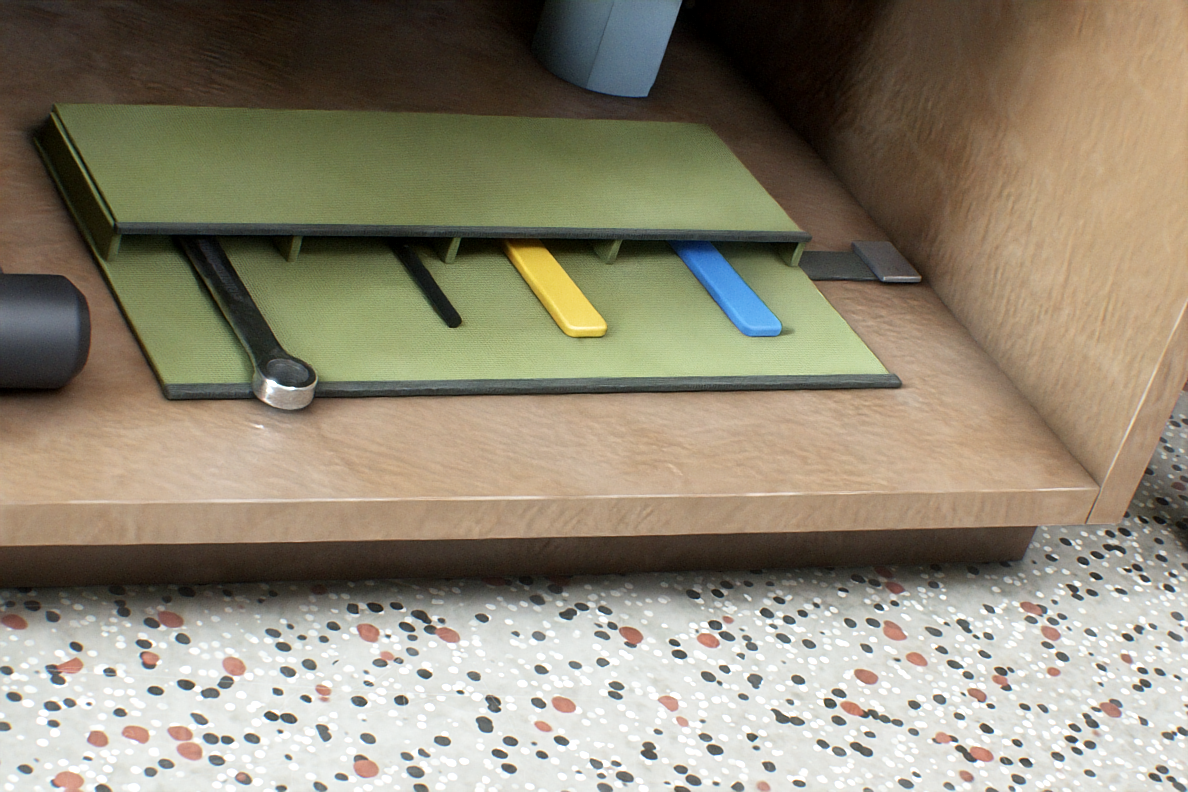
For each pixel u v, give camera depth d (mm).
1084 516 1102
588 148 1168
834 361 1112
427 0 1290
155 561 982
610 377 1052
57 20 1171
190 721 933
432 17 1276
